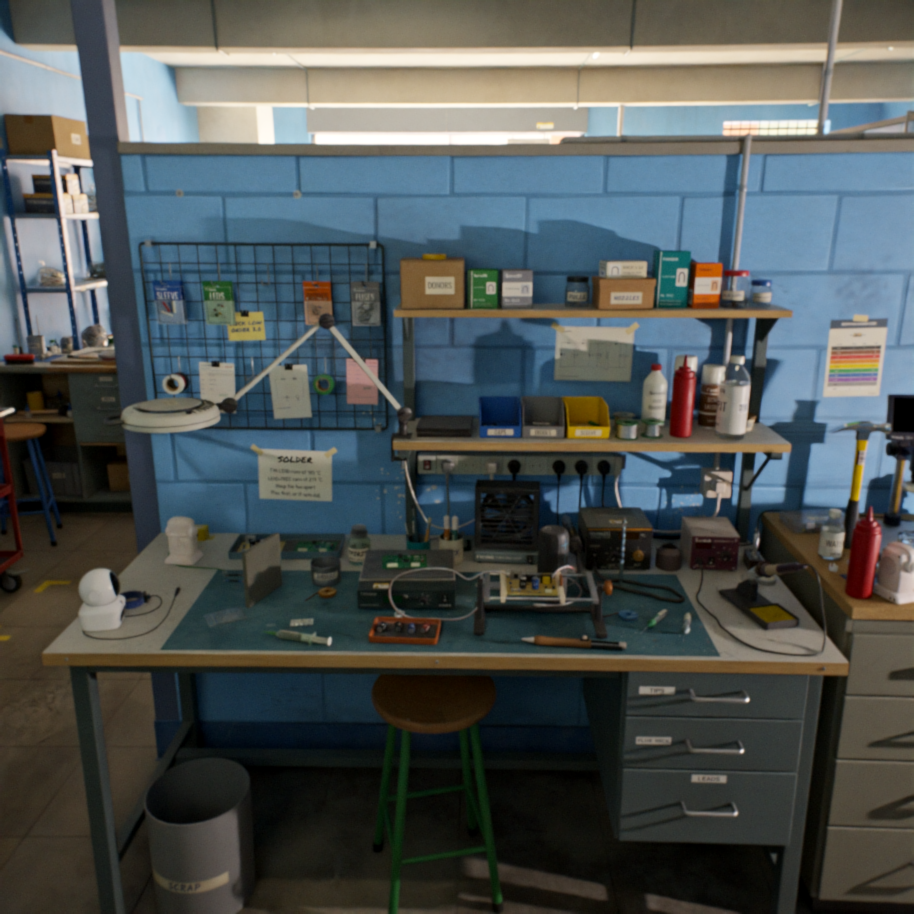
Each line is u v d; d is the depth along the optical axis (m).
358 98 7.592
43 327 5.296
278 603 2.028
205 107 8.132
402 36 4.934
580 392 2.345
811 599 2.075
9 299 4.920
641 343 2.302
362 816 2.458
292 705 2.644
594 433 2.142
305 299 2.251
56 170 4.814
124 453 5.213
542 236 2.230
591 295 2.269
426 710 1.987
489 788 2.574
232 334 2.293
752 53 6.821
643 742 1.846
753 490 2.411
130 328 2.333
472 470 2.359
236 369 2.350
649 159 2.171
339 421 2.383
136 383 2.376
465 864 2.281
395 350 2.323
